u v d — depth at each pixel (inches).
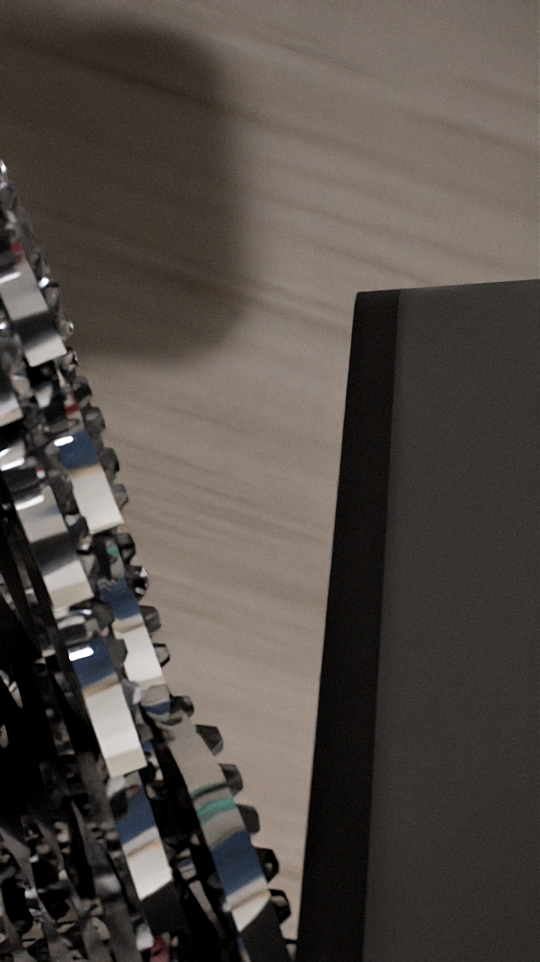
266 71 3.25
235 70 3.27
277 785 4.97
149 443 4.04
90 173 3.50
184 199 3.51
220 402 3.90
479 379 2.22
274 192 3.45
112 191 3.53
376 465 2.12
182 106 3.35
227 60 3.25
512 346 2.27
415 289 2.45
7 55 3.33
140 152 3.44
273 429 3.94
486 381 2.22
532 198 3.35
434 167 3.34
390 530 2.02
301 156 3.38
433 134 3.29
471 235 3.44
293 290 3.63
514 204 3.37
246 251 3.58
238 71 3.27
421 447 2.13
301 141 3.35
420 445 2.14
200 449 4.03
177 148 3.42
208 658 4.60
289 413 3.89
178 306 3.72
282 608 4.39
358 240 3.50
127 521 4.26
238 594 4.38
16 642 2.32
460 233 3.44
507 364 2.24
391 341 2.33
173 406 3.94
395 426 2.18
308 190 3.44
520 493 2.03
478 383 2.22
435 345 2.30
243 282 3.64
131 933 1.99
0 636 2.79
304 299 3.64
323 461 3.98
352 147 3.34
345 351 3.73
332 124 3.31
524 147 3.27
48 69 3.34
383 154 3.34
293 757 4.86
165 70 3.29
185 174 3.46
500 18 3.09
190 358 3.82
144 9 3.21
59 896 2.51
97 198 3.55
